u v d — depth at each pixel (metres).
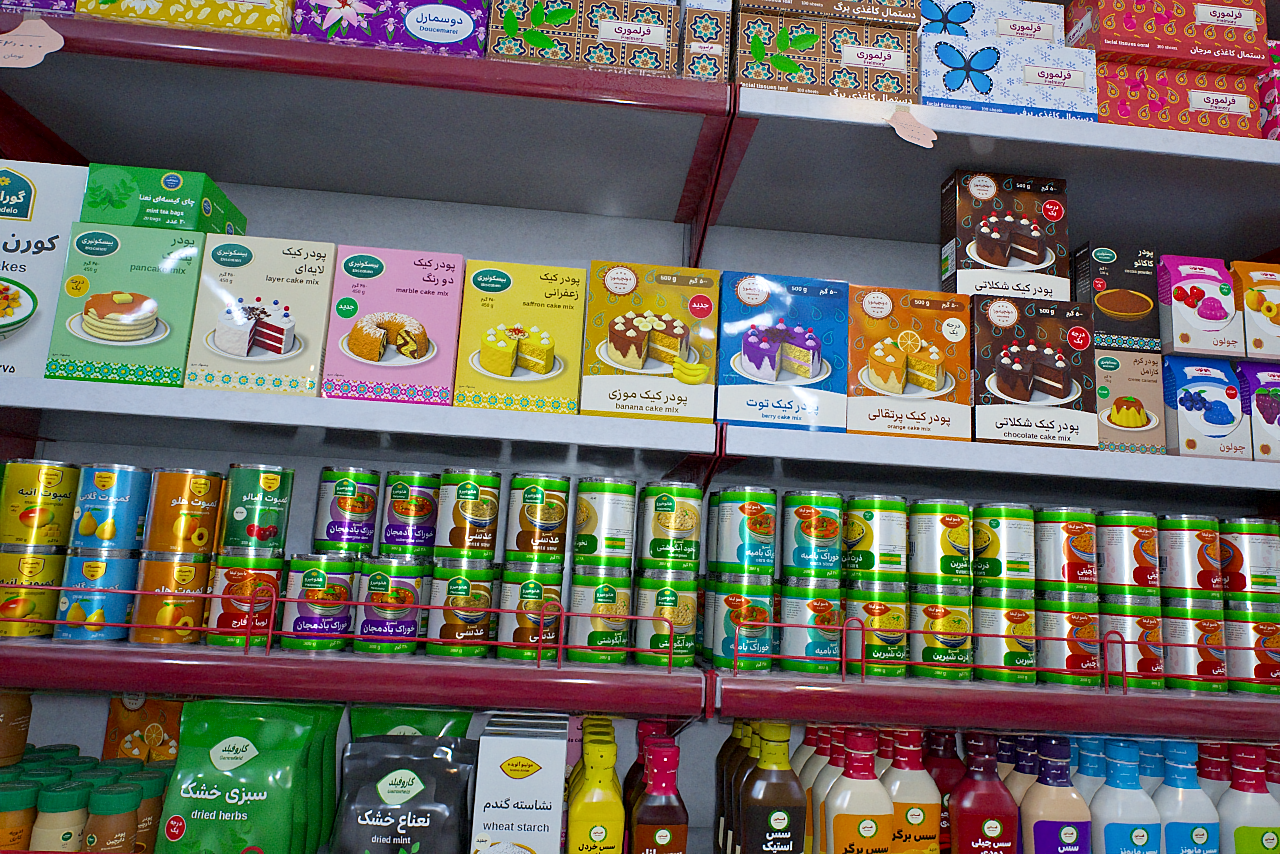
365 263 0.983
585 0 1.061
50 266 0.966
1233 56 1.127
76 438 1.197
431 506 1.035
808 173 1.188
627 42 1.056
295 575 0.928
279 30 1.019
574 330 1.007
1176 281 1.072
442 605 0.934
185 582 0.920
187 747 0.926
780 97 1.043
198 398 0.923
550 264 1.359
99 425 1.027
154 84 1.049
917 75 1.084
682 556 0.962
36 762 0.981
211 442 1.149
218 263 0.966
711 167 1.177
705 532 1.310
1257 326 1.065
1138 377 1.061
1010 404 1.028
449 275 0.989
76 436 1.170
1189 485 1.015
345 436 0.999
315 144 1.184
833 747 1.016
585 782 0.934
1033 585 1.001
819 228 1.379
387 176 1.275
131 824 0.889
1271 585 1.017
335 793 1.087
